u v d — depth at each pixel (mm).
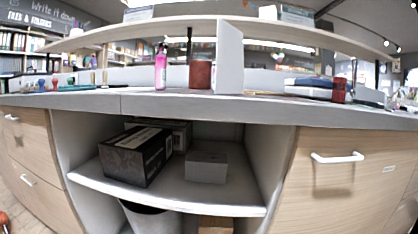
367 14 1874
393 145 229
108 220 595
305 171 271
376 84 677
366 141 241
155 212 766
